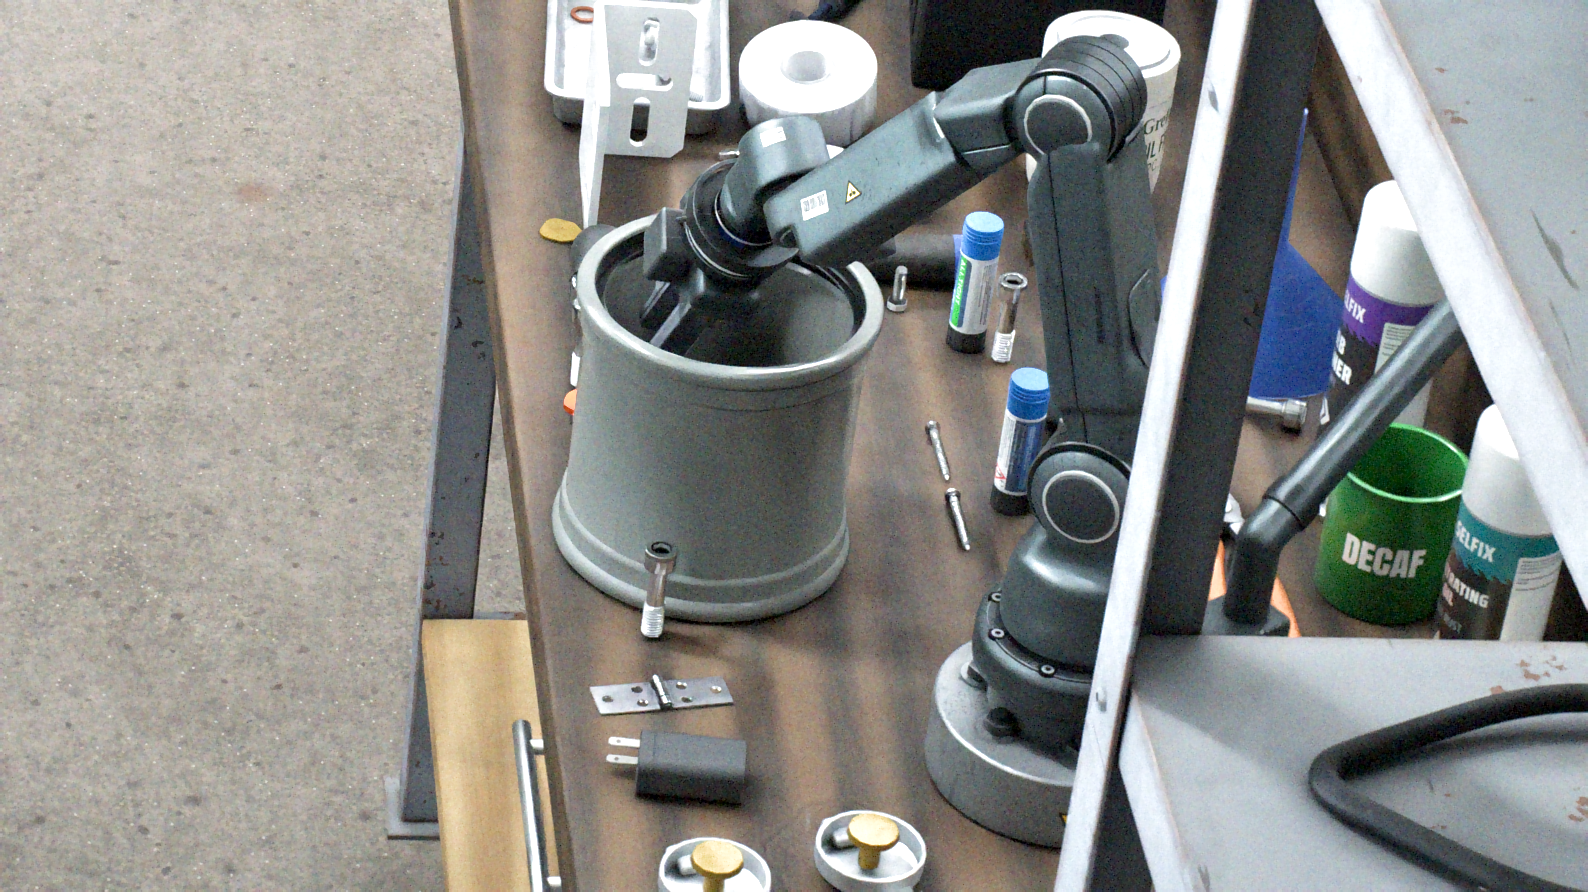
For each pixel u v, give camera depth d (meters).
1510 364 1.236
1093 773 1.668
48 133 4.863
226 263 4.681
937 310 3.095
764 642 2.764
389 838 3.937
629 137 3.221
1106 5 3.305
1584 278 1.243
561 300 3.063
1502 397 1.241
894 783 2.661
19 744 4.001
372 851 3.923
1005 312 3.025
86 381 4.479
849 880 2.565
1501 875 1.545
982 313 3.040
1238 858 1.558
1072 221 2.480
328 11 5.138
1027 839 2.623
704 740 2.637
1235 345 1.601
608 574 2.784
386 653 4.158
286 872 3.890
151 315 4.588
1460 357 2.985
